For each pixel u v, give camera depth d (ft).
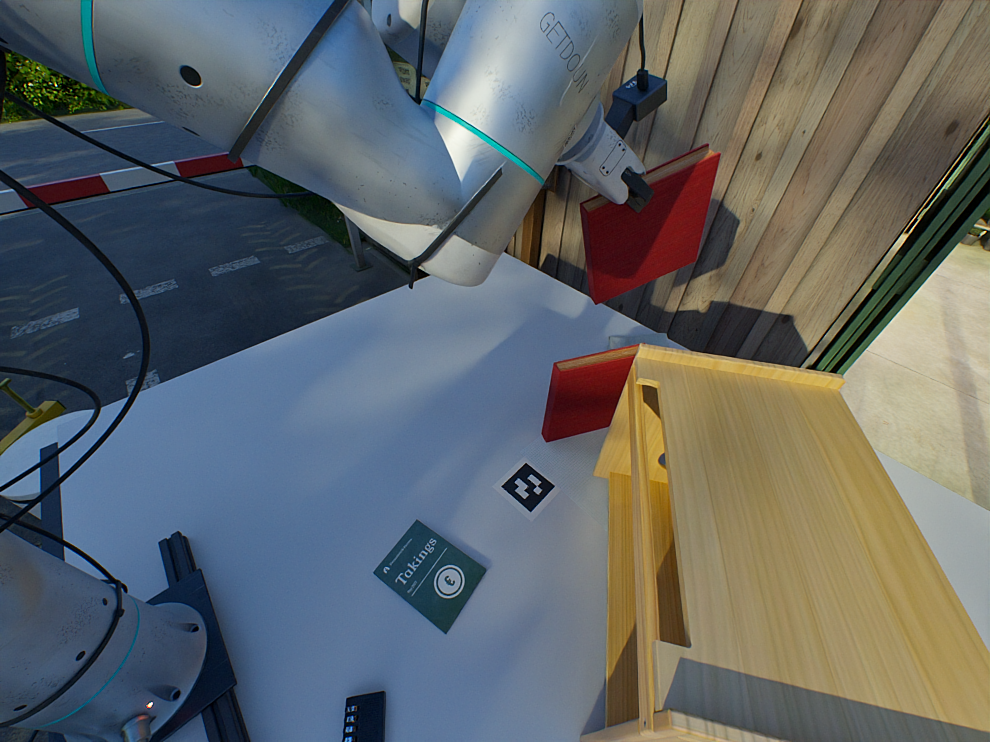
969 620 0.978
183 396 2.879
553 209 5.424
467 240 0.840
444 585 1.939
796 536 1.143
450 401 2.887
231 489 2.328
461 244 0.841
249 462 2.470
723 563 1.085
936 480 5.639
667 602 1.835
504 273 4.308
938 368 7.509
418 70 0.858
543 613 1.872
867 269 3.152
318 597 1.906
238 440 2.594
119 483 2.339
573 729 1.561
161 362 7.316
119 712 1.325
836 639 0.950
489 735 1.544
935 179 2.652
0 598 0.983
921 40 2.405
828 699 0.863
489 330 3.535
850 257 3.203
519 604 1.900
